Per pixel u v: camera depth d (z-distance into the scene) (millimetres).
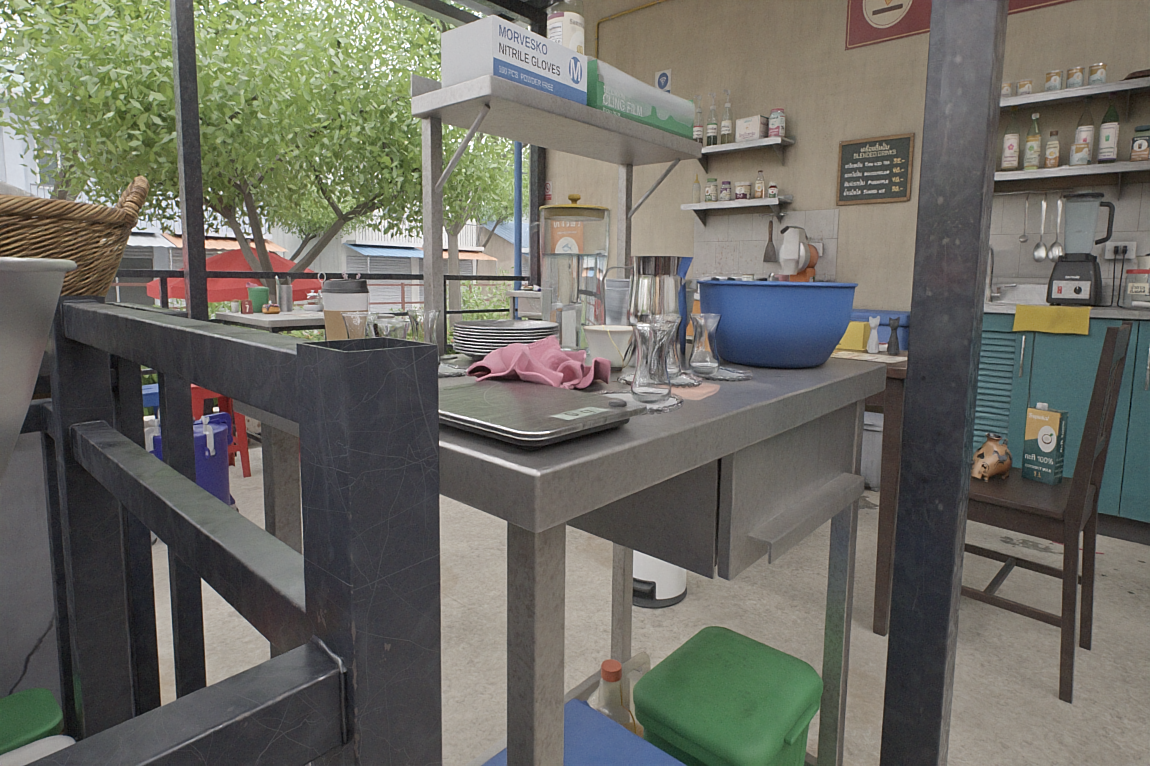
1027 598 2420
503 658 1980
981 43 1047
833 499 960
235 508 3051
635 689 1128
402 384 296
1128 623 2254
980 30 1047
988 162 1074
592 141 1205
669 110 1263
